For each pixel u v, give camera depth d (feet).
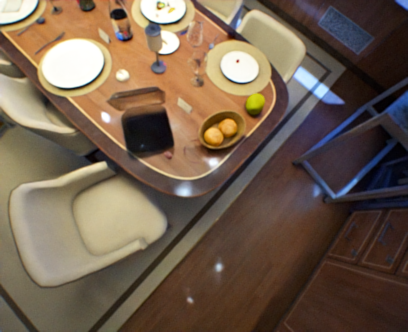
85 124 2.922
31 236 2.352
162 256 4.798
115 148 2.869
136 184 3.634
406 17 4.854
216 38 3.583
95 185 3.562
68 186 3.094
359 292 3.368
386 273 3.222
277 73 3.501
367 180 5.856
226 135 2.957
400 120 2.930
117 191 3.560
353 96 6.644
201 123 3.101
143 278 4.633
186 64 3.368
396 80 6.045
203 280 4.743
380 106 6.655
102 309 4.382
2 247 4.497
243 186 5.445
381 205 4.471
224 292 4.715
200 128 2.812
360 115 6.462
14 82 3.132
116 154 2.848
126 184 3.612
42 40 3.243
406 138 2.924
